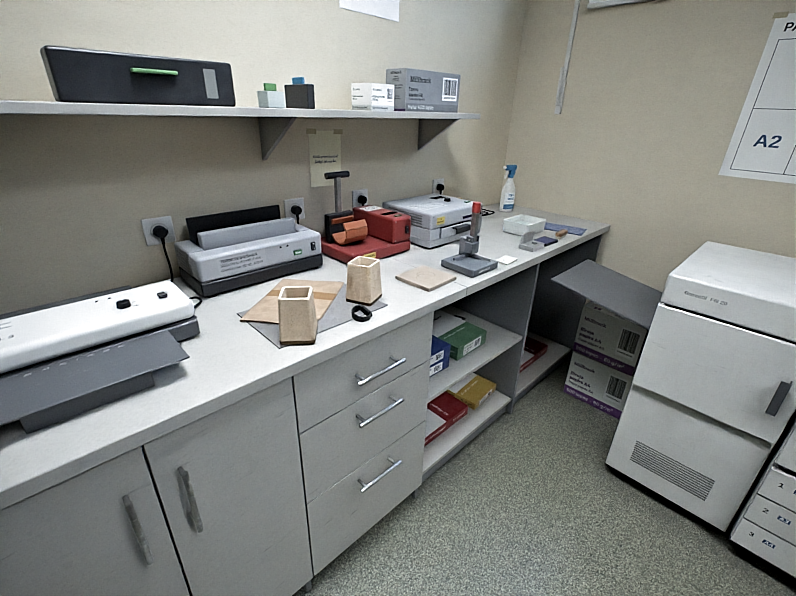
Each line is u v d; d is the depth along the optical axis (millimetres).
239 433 870
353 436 1160
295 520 1097
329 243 1535
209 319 1070
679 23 1721
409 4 1632
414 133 1878
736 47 1617
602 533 1495
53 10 946
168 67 995
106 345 854
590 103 2055
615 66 1932
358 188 1751
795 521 1251
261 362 899
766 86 1585
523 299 1819
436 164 2054
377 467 1303
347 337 1007
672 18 1733
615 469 1734
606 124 2029
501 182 2532
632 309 1633
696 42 1699
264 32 1284
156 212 1233
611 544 1458
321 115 1220
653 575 1364
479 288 1375
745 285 1269
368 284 1134
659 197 1951
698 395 1370
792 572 1295
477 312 2038
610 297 1694
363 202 1750
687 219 1894
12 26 910
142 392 795
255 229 1306
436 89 1635
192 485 828
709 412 1360
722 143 1728
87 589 740
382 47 1608
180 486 809
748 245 1760
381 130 1737
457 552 1415
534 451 1848
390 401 1234
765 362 1212
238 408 847
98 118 1066
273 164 1446
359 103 1461
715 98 1705
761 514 1313
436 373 1594
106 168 1112
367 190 1778
